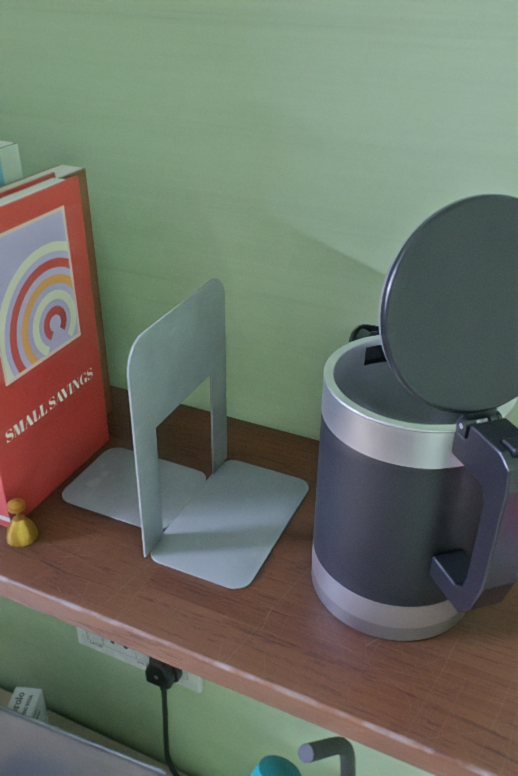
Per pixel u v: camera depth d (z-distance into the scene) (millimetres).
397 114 477
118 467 591
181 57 520
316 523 460
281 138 517
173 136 552
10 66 583
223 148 539
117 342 676
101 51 544
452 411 354
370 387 467
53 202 492
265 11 481
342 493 415
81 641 933
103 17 531
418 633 447
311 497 564
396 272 325
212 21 499
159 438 628
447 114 464
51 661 1007
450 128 468
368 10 456
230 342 621
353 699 416
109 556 509
